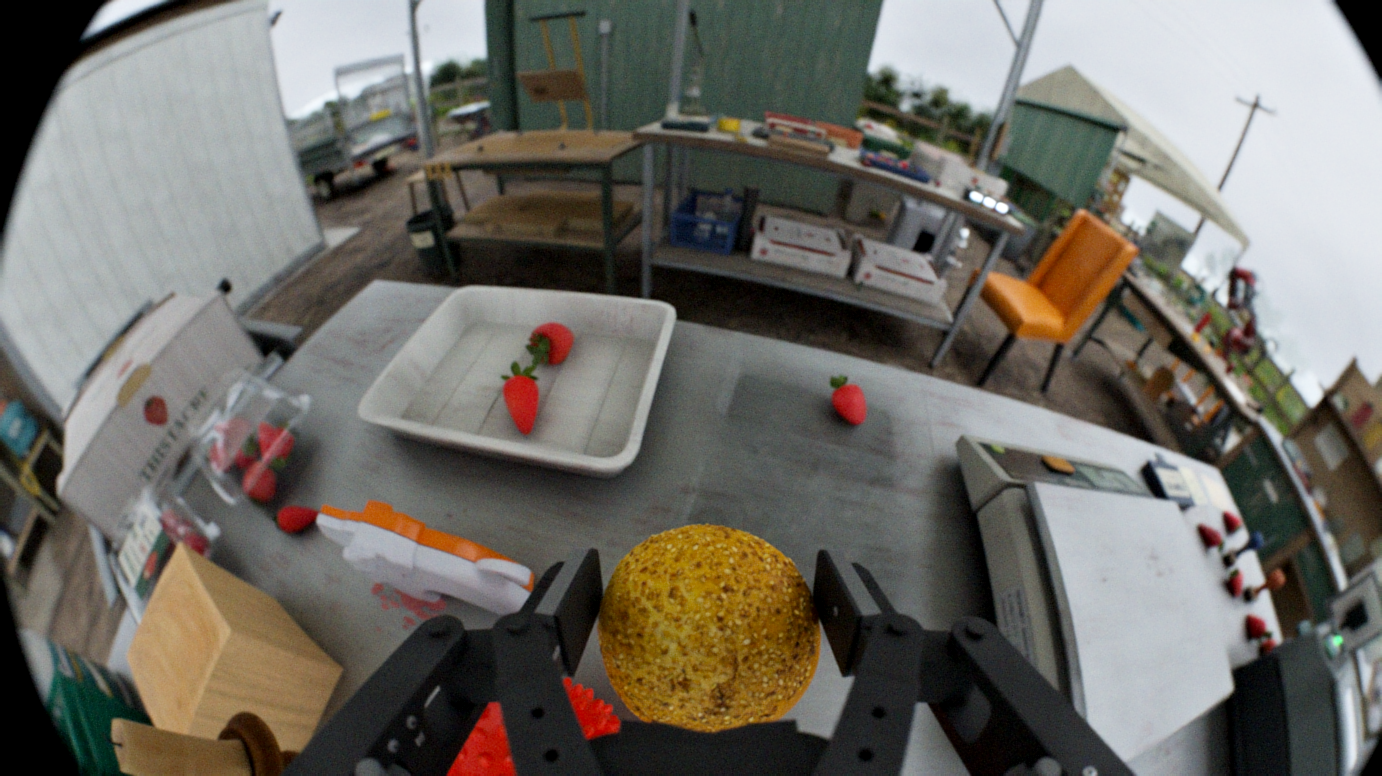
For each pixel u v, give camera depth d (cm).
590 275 207.2
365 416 24.3
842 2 181.1
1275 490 59.3
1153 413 157.4
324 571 18.9
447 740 5.3
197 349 20.3
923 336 207.0
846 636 8.7
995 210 121.9
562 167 141.0
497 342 36.9
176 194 68.9
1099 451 37.6
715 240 172.5
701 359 38.9
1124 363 192.5
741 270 169.5
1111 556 18.6
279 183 152.6
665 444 31.5
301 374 30.6
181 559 8.0
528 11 200.7
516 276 201.6
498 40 217.5
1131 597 16.3
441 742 5.2
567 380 34.5
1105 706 11.7
